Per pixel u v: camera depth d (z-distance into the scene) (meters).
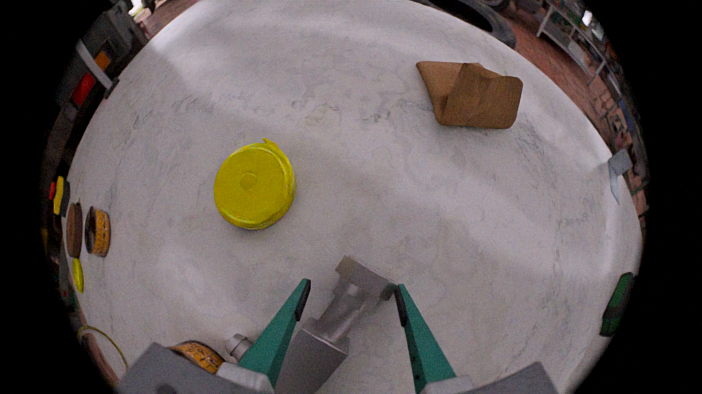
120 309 0.118
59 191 0.129
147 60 0.259
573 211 0.134
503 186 0.147
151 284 0.131
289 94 0.180
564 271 0.118
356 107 0.172
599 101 1.312
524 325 0.109
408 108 0.171
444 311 0.123
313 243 0.141
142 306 0.123
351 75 0.185
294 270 0.136
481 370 0.102
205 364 0.094
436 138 0.161
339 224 0.144
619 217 0.118
